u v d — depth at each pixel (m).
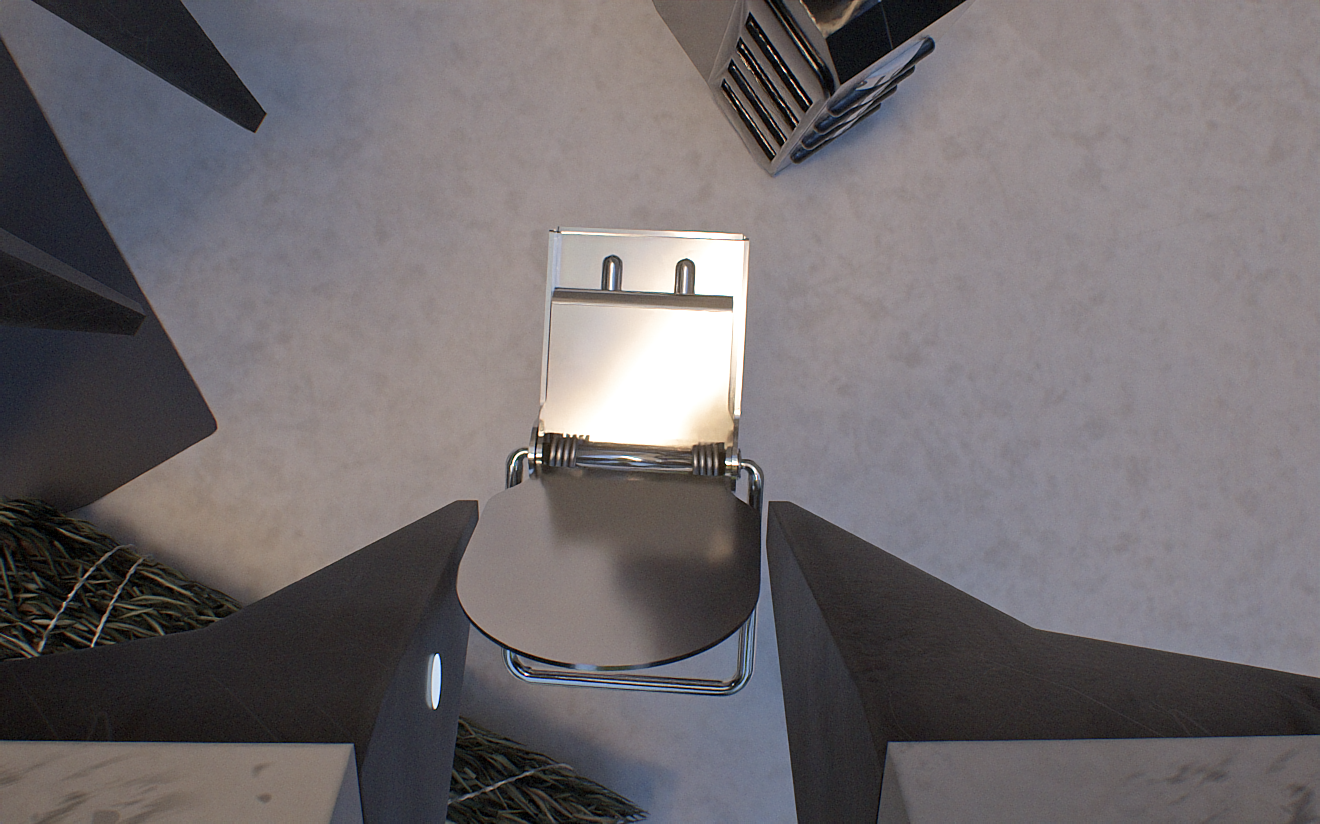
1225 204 0.240
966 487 0.236
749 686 0.232
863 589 0.105
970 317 0.237
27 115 0.226
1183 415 0.239
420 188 0.231
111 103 0.228
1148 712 0.081
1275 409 0.240
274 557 0.228
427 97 0.231
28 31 0.227
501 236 0.232
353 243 0.230
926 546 0.235
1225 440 0.239
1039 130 0.238
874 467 0.235
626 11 0.234
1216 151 0.241
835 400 0.235
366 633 0.093
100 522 0.226
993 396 0.237
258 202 0.229
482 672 0.229
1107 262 0.239
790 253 0.235
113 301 0.121
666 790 0.231
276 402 0.228
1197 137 0.240
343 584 0.105
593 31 0.234
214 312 0.228
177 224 0.228
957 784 0.071
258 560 0.227
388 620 0.096
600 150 0.233
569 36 0.233
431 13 0.232
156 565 0.214
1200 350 0.239
